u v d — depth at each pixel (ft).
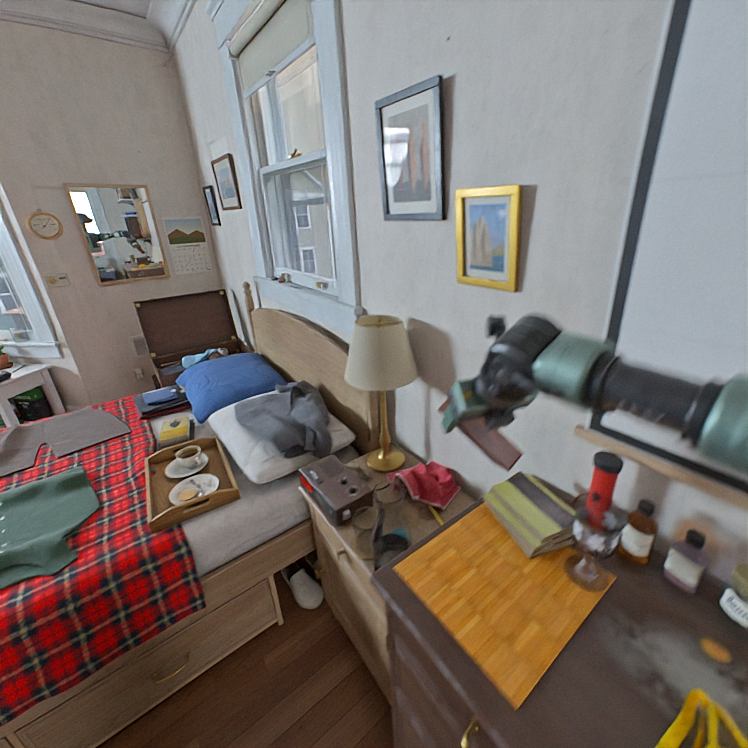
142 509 4.124
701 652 1.858
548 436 2.950
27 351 8.794
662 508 2.390
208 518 3.994
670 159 1.870
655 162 1.919
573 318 2.538
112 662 3.532
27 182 7.580
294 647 4.515
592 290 2.388
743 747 1.532
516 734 1.589
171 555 3.678
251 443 4.655
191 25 6.907
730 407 0.854
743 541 2.094
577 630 1.959
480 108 2.682
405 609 2.089
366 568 3.073
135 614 3.500
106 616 3.395
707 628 1.959
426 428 4.251
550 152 2.372
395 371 3.622
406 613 2.068
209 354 8.365
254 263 7.560
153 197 8.864
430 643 1.921
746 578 1.876
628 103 1.991
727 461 0.876
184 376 7.033
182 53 7.757
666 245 1.972
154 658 3.790
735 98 1.650
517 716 1.643
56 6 7.070
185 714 3.972
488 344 3.203
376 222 4.004
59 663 3.214
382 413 4.125
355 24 3.480
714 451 0.886
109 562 3.507
